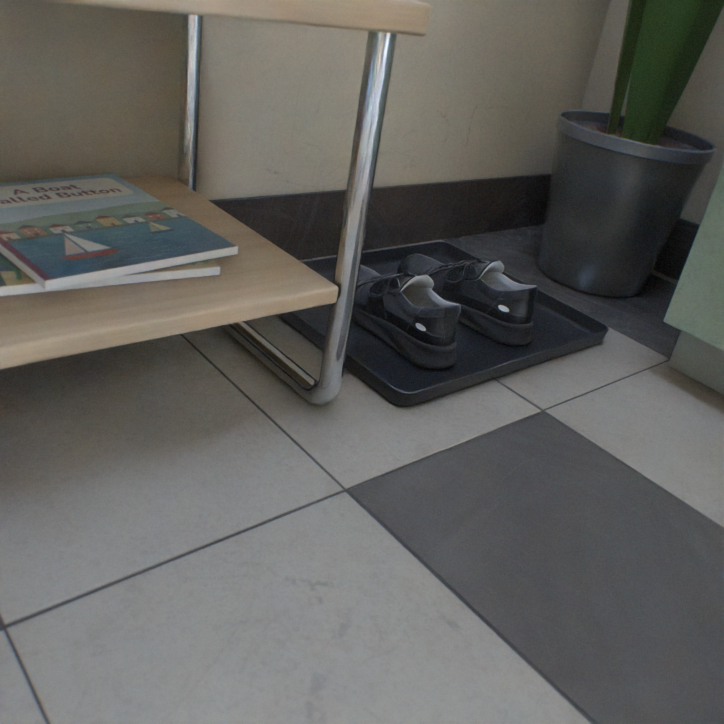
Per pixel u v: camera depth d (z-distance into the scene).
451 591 0.611
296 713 0.492
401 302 0.938
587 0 1.348
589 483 0.775
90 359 0.831
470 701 0.521
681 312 0.953
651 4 1.115
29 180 0.867
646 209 1.162
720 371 1.000
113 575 0.569
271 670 0.517
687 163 1.122
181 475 0.683
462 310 1.053
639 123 1.181
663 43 1.112
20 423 0.712
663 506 0.760
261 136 1.041
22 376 0.781
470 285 1.042
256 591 0.577
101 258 0.645
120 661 0.505
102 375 0.807
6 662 0.491
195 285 0.671
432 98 1.215
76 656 0.503
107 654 0.508
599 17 1.392
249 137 1.029
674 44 1.112
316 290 0.705
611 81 1.423
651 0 1.114
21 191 0.756
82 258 0.639
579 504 0.741
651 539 0.710
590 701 0.537
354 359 0.877
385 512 0.683
